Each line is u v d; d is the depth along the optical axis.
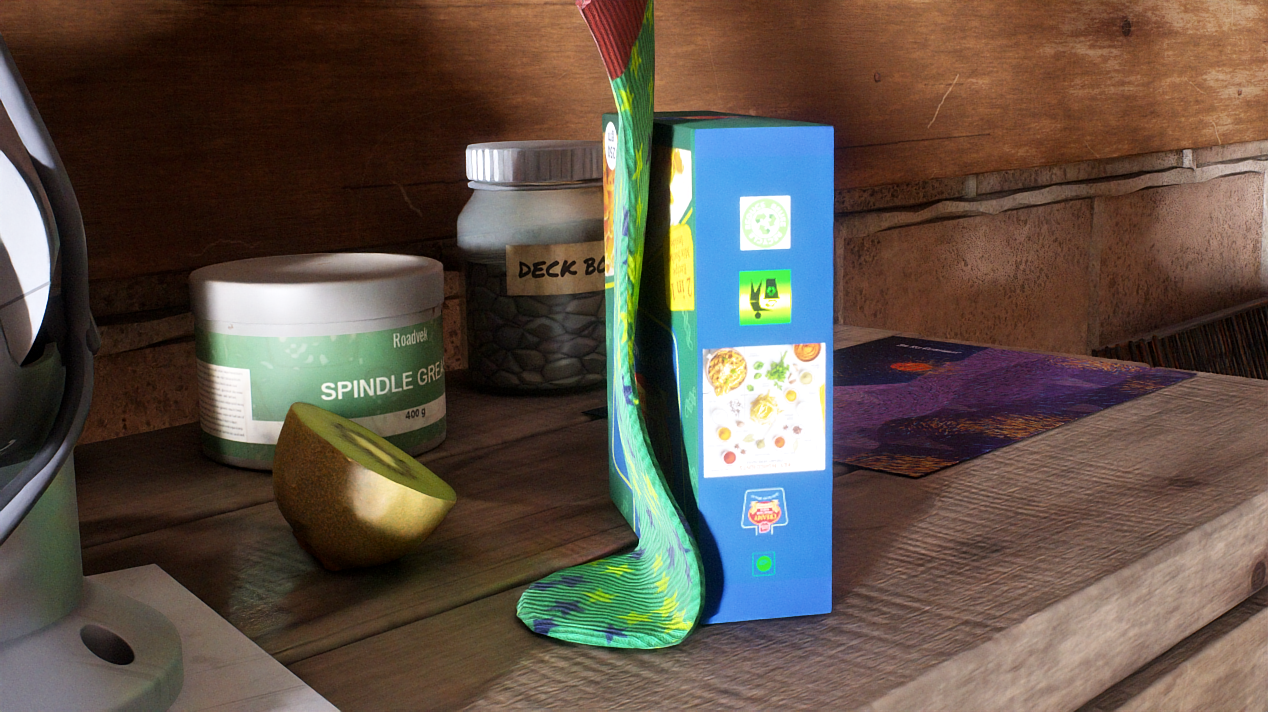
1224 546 0.515
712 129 0.402
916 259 1.225
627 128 0.398
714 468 0.416
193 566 0.481
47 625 0.340
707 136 0.401
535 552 0.490
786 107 0.997
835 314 1.143
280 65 0.721
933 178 1.131
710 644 0.410
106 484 0.578
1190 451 0.598
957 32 1.134
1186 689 0.486
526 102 0.834
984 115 1.172
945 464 0.581
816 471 0.421
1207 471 0.569
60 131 0.646
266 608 0.443
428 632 0.423
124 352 0.739
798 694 0.377
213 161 0.700
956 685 0.396
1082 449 0.604
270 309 0.577
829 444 0.421
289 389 0.583
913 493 0.548
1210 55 1.455
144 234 0.679
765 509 0.420
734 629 0.421
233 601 0.449
